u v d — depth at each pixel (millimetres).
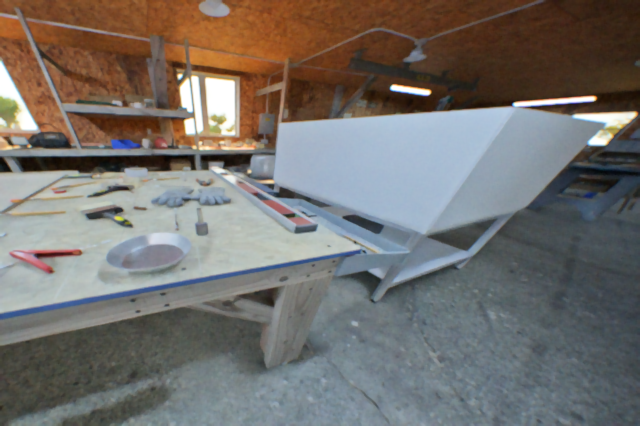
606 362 1046
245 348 1072
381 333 1173
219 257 439
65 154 2667
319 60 3074
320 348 1081
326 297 1428
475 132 769
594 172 2970
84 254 438
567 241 2328
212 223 607
